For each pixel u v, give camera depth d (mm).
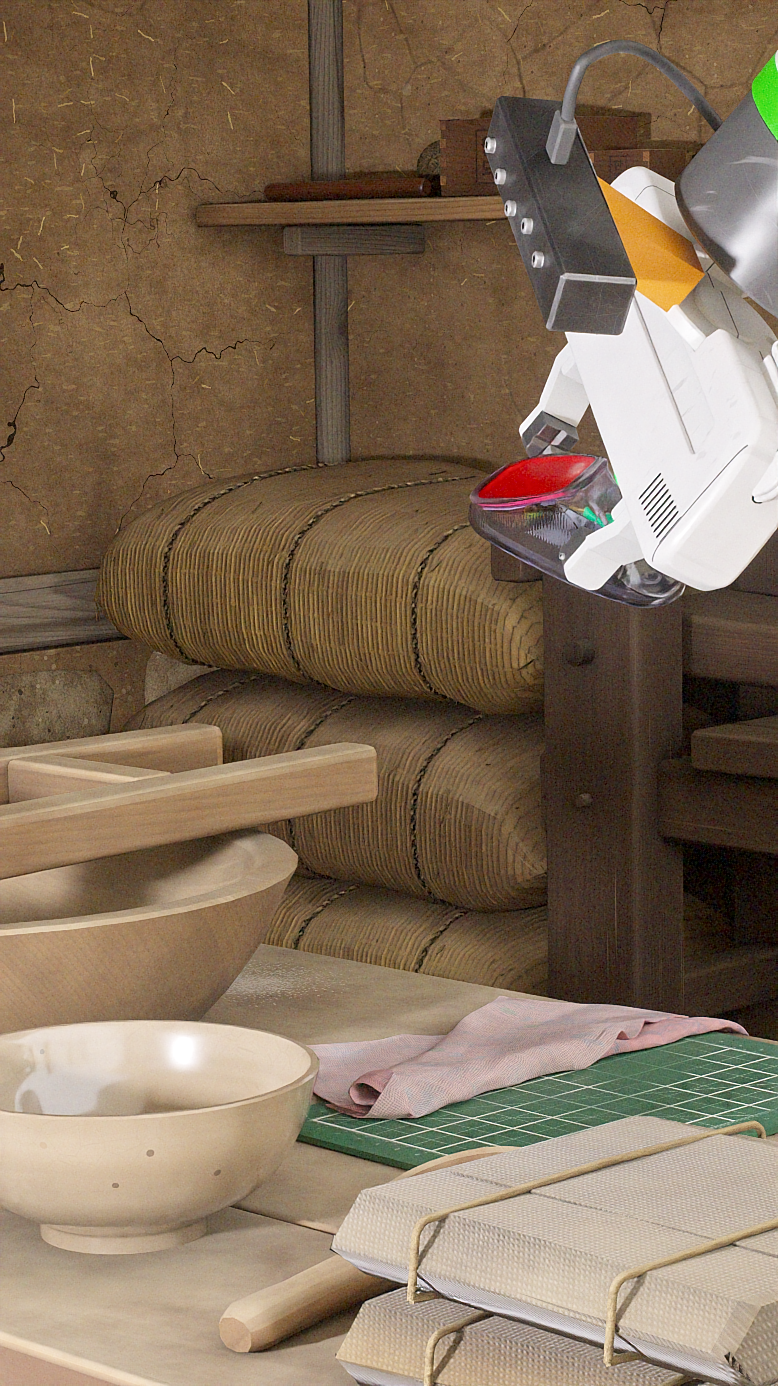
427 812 3780
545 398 1400
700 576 1283
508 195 1293
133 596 4048
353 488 3989
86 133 4195
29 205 4137
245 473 4137
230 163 4376
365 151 4454
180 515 4031
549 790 3622
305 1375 1178
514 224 1284
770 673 3545
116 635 4283
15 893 1757
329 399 4538
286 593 3867
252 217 4249
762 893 3853
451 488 3959
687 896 4035
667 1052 1622
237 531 3936
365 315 4486
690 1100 1531
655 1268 1064
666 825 3557
